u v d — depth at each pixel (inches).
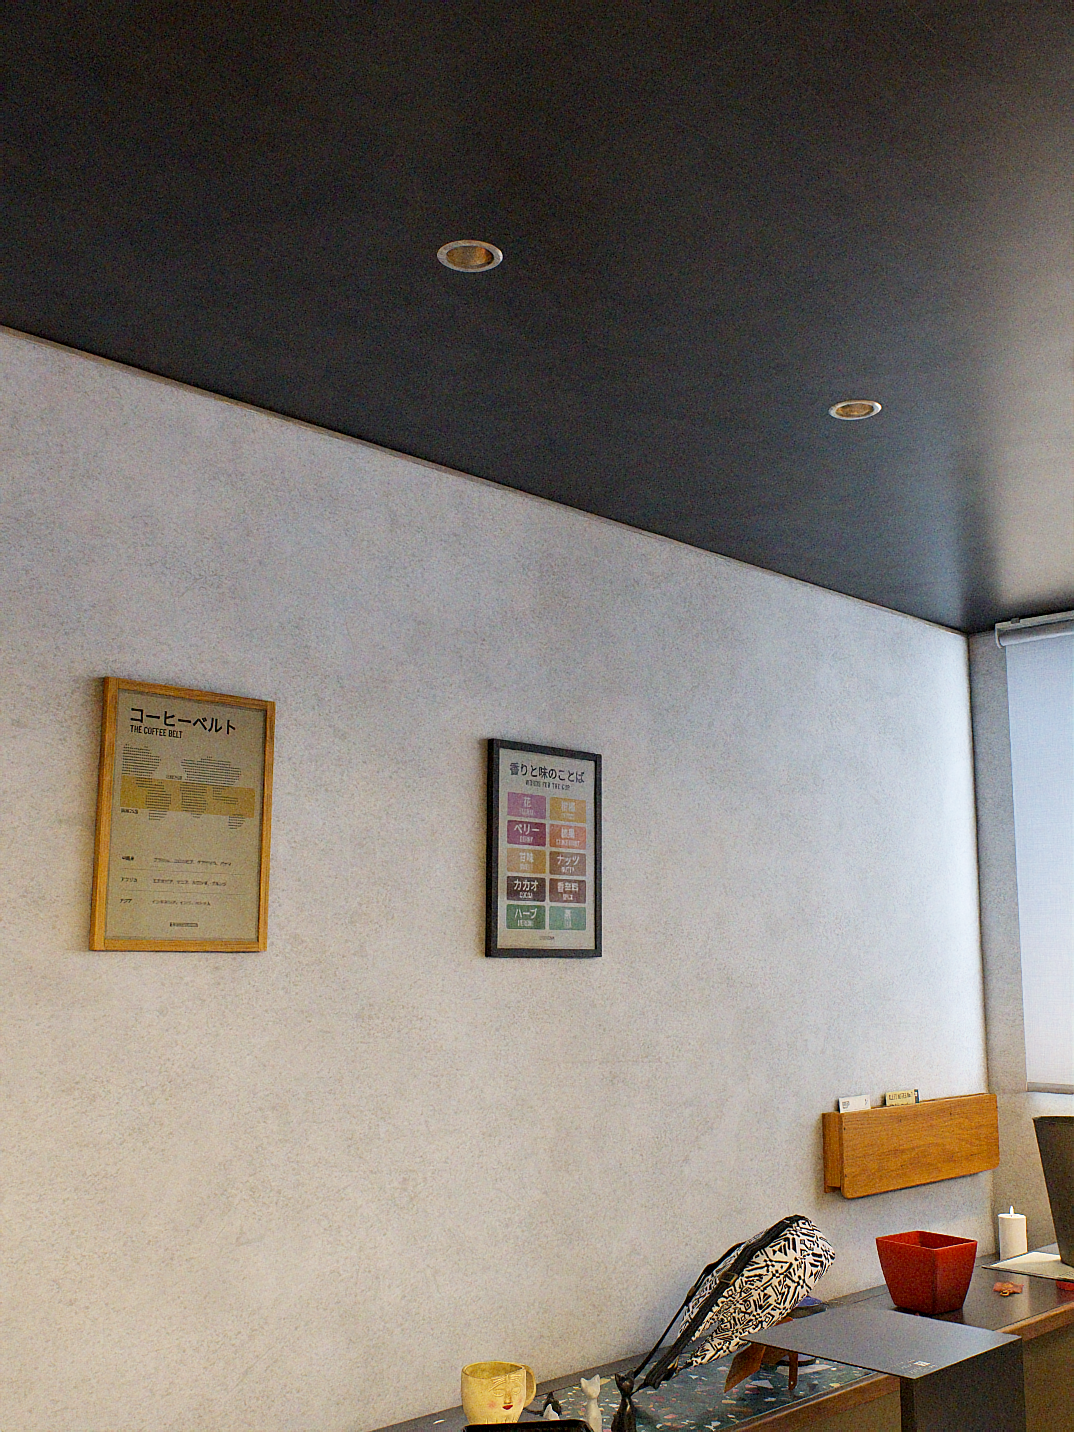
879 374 102.78
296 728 108.90
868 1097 156.23
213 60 67.05
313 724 110.06
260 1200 102.04
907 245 84.14
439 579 121.00
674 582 143.37
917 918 168.53
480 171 76.47
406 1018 113.20
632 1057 131.15
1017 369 101.75
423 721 117.95
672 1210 132.63
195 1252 97.99
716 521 137.66
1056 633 172.04
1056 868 170.02
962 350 98.63
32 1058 91.49
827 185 77.66
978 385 104.64
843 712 162.35
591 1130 126.34
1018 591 163.19
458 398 107.65
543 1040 123.46
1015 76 67.92
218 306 92.55
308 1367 103.26
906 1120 157.32
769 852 149.47
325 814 109.90
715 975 140.92
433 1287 112.06
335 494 114.13
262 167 76.17
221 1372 98.34
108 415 100.58
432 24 64.38
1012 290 89.72
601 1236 125.73
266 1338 101.11
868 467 122.28
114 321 94.81
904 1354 93.02
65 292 90.67
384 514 117.51
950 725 179.16
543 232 82.89
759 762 150.01
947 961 172.23
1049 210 80.09
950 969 172.52
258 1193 101.99
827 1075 152.27
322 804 109.81
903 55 66.40
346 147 74.25
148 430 102.72
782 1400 113.88
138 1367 94.14
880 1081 159.22
